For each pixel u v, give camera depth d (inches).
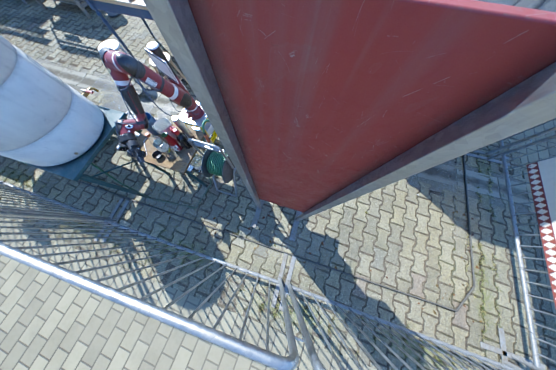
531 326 51.51
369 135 12.49
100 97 92.14
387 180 15.14
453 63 7.06
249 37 8.58
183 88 52.02
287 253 63.81
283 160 21.26
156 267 63.05
